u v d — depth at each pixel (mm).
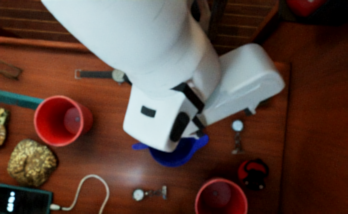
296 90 546
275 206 575
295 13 397
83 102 610
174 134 234
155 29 166
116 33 158
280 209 569
